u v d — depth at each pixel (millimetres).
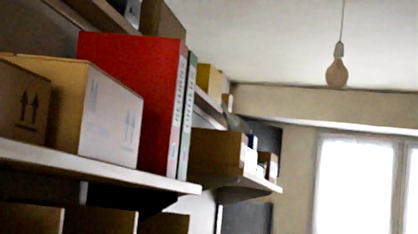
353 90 4984
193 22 3718
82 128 833
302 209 5293
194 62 1366
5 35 1079
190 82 1346
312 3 3153
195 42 4169
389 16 3221
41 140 789
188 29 3880
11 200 1108
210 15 3543
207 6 3391
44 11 1201
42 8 1193
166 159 1228
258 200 5363
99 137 897
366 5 3098
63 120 832
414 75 4351
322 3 3137
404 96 4918
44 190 1256
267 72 4668
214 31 3854
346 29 3511
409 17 3205
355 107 4971
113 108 944
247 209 5109
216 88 2415
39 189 1236
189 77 1335
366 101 4962
